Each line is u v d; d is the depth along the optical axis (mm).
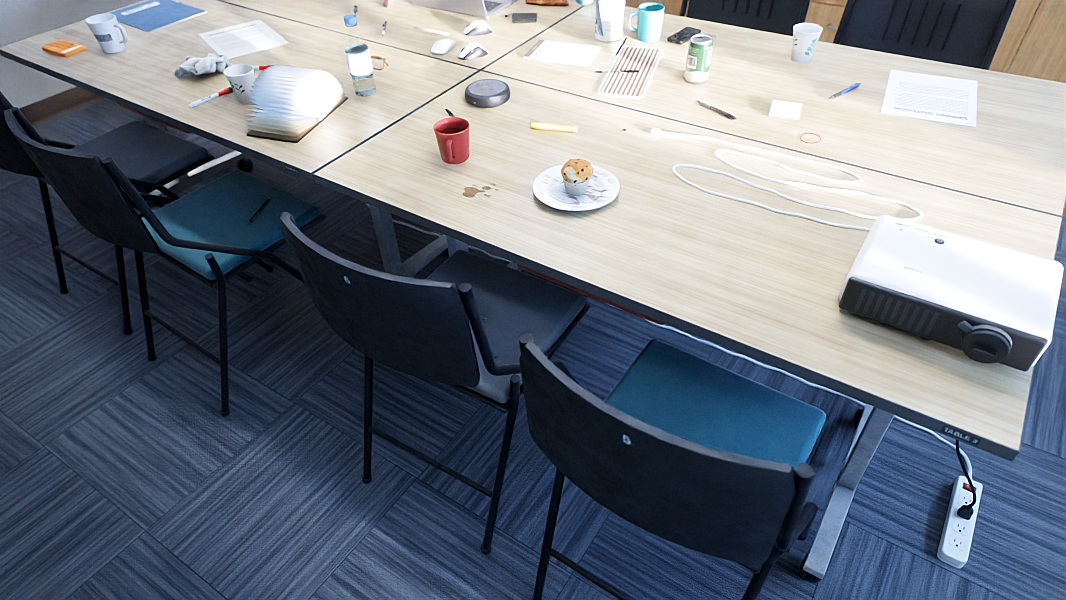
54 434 2013
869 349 1152
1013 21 2841
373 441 1949
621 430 912
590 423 957
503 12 2400
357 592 1625
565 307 1655
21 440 2001
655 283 1297
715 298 1259
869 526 1705
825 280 1285
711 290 1276
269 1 2562
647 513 1029
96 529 1777
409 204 1527
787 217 1438
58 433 2015
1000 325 1062
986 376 1100
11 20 3253
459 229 1449
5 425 2045
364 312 1242
